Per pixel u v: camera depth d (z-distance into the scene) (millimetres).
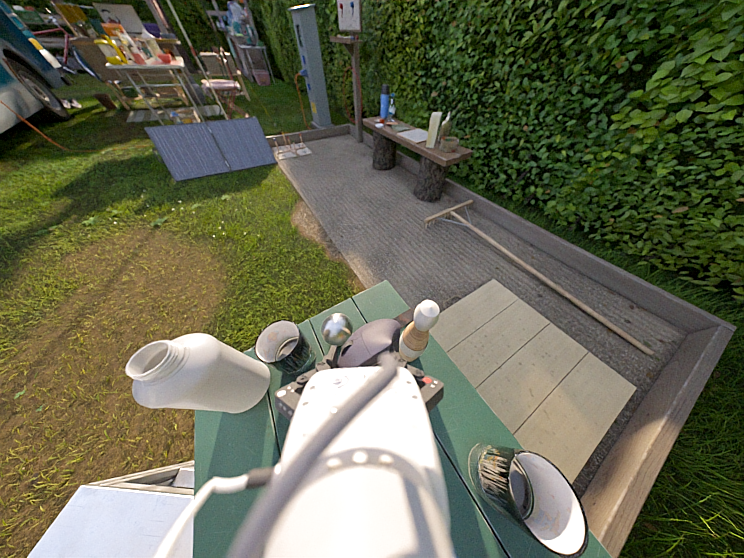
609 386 864
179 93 3898
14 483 711
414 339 325
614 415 801
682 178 1098
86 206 1760
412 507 72
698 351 898
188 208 1767
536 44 1290
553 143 1405
